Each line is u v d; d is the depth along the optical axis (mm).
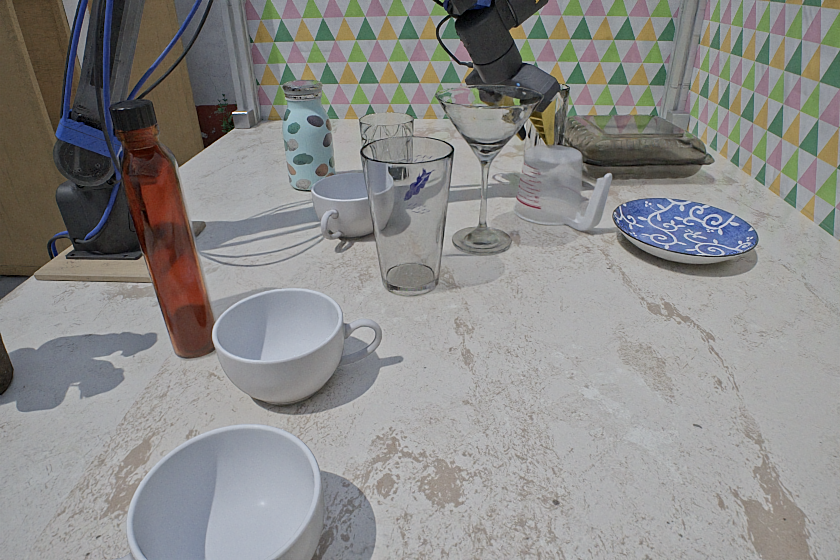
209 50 3055
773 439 364
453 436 376
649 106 1140
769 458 350
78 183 550
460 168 884
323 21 1098
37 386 427
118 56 515
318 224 697
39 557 294
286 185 831
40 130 1685
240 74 1137
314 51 1131
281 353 447
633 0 1034
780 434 368
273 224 700
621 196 767
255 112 1175
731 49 902
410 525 315
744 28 858
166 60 2790
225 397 414
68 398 415
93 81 520
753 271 572
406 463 356
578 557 294
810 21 686
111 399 414
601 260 599
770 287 542
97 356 462
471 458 358
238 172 892
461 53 1113
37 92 1626
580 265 589
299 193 796
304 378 375
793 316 495
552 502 326
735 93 891
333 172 811
